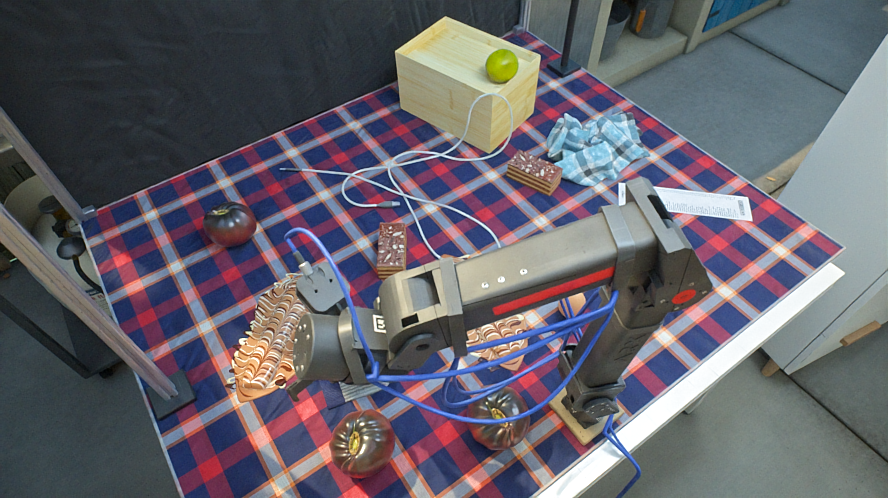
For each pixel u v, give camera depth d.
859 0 3.012
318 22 1.145
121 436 1.637
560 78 1.361
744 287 0.980
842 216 1.269
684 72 2.655
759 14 2.950
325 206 1.120
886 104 1.100
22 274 2.008
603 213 0.502
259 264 1.035
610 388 0.714
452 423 0.843
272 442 0.831
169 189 1.159
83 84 0.966
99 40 0.936
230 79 1.119
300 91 1.231
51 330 1.863
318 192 1.144
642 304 0.557
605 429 0.806
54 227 1.473
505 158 1.194
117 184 1.123
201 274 1.024
